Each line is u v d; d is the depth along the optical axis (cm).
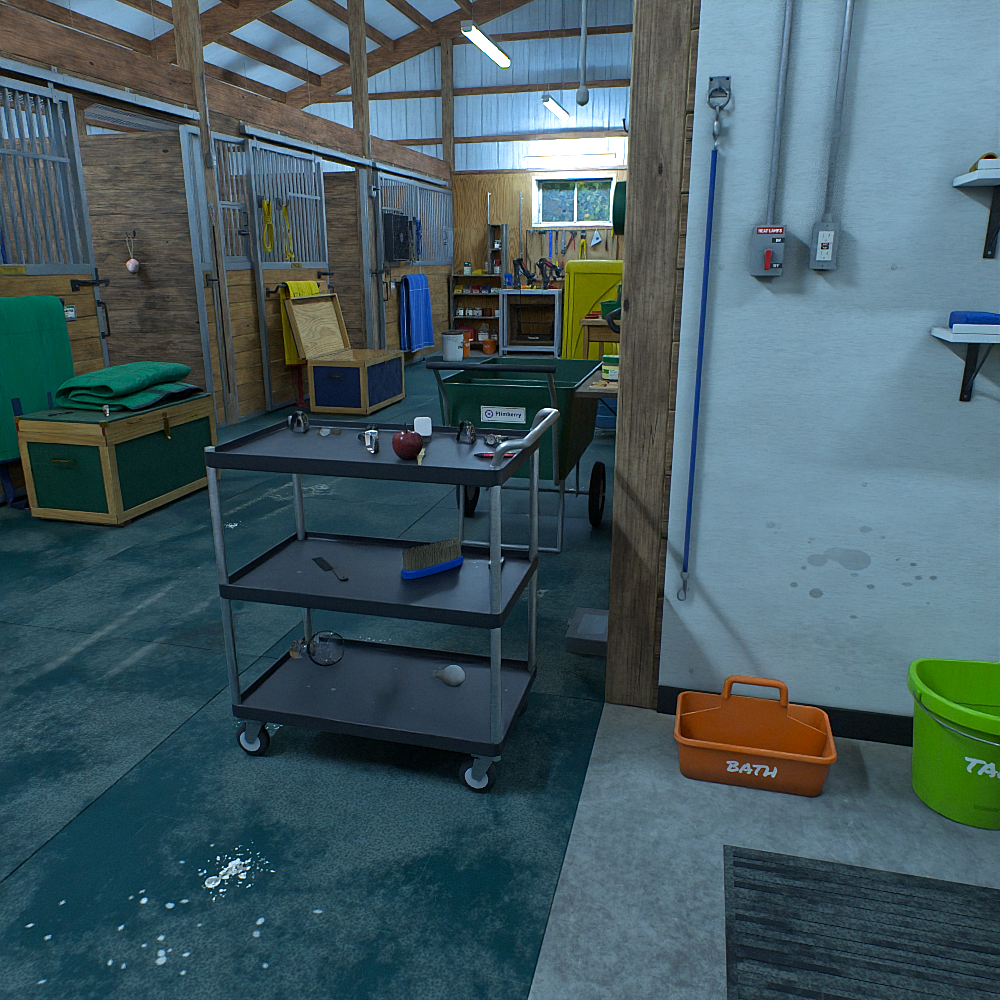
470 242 1195.6
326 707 221.3
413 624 306.4
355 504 456.6
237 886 178.6
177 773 218.0
